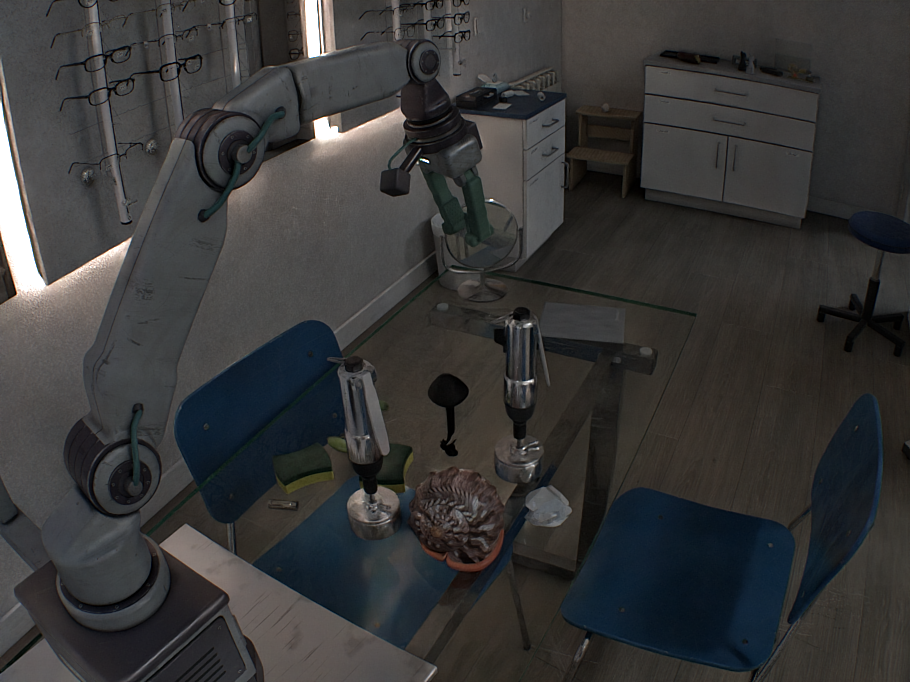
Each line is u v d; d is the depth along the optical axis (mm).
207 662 648
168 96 1612
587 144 4569
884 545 1827
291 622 877
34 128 1370
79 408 1775
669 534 1390
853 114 3702
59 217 1503
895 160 3691
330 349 1448
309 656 831
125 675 559
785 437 2308
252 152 591
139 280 563
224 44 1842
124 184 1504
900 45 3346
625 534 1397
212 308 2194
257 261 2341
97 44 1322
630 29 4132
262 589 925
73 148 1489
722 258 3526
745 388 2566
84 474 568
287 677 801
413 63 709
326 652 837
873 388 2511
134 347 575
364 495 1034
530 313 1014
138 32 1559
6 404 1544
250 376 1313
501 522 1001
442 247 1591
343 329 2868
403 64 705
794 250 3610
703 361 2732
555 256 3576
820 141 3893
